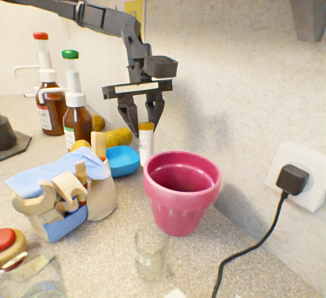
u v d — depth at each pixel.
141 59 0.424
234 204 0.509
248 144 0.440
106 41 0.853
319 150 0.339
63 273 0.344
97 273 0.347
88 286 0.329
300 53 0.329
